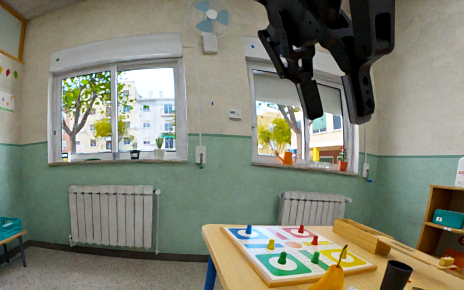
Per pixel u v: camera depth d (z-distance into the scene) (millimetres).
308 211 1405
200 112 1595
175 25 1463
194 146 1684
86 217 1917
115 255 2055
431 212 496
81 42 1699
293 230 552
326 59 1122
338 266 165
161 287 1492
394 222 938
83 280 1608
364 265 263
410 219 758
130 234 1847
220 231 632
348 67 65
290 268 332
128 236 1855
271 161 1618
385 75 809
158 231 1912
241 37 1339
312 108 130
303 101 132
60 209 2114
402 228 839
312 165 1410
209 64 1489
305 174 1459
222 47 1416
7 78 1702
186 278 1597
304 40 91
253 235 541
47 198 2127
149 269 1784
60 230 2166
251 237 527
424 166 612
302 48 110
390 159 966
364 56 50
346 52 61
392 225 960
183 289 1445
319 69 1181
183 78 1657
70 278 1633
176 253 1913
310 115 133
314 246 412
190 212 1806
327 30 63
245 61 1394
